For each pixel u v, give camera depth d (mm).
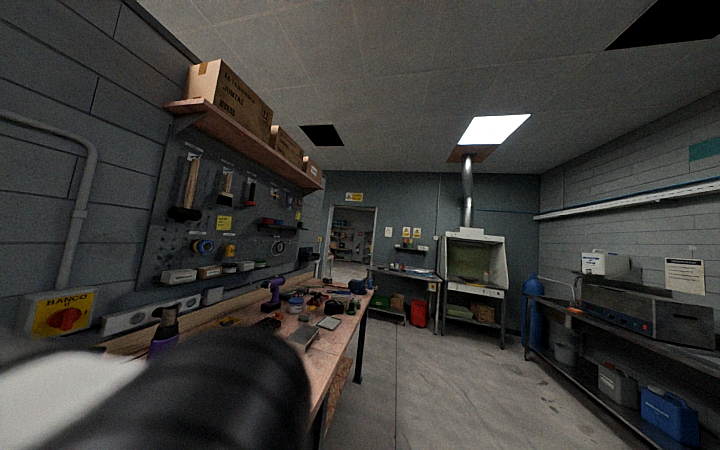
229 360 53
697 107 1516
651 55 1244
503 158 2805
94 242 539
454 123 2148
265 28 1352
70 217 495
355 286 1606
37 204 448
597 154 2272
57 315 451
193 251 765
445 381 1805
